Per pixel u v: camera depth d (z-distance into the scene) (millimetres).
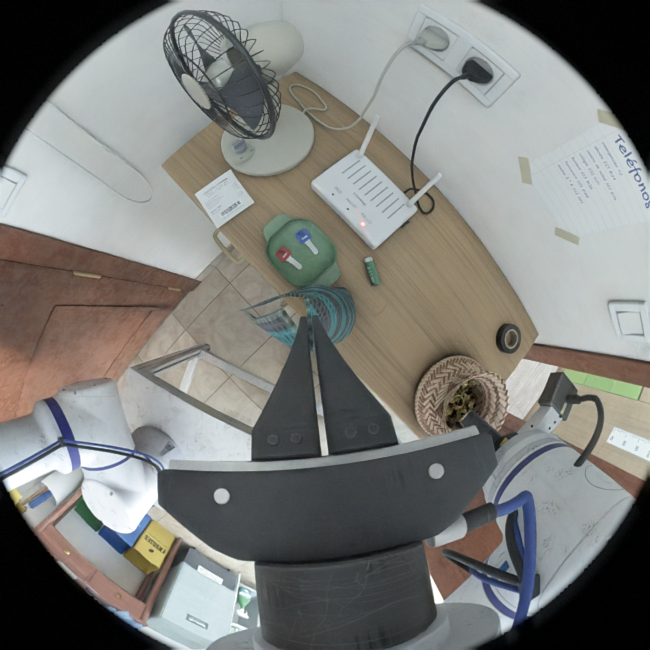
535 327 499
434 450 83
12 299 290
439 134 345
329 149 440
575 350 399
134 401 623
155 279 843
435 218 462
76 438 316
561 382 208
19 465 169
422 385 445
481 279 475
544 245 333
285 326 149
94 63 133
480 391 475
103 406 399
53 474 885
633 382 252
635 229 150
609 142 116
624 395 796
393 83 311
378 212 423
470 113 262
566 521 85
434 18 147
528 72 138
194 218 768
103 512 351
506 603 80
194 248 934
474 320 478
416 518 67
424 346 471
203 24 202
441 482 75
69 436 302
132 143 342
